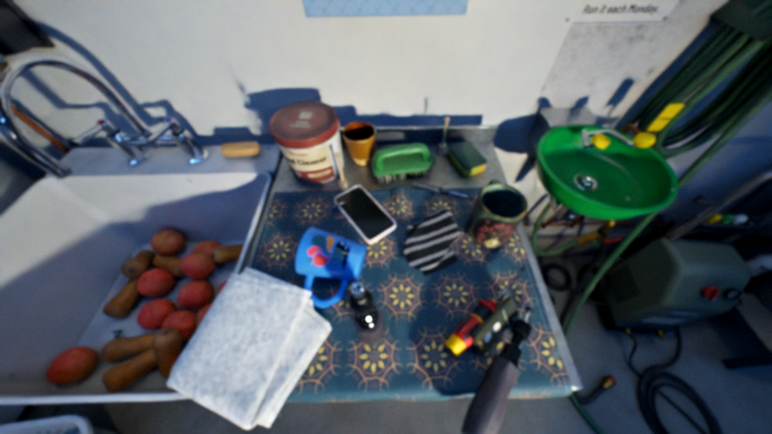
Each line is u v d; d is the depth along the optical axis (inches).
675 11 22.61
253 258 21.06
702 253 37.21
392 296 19.15
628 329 46.21
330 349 17.17
